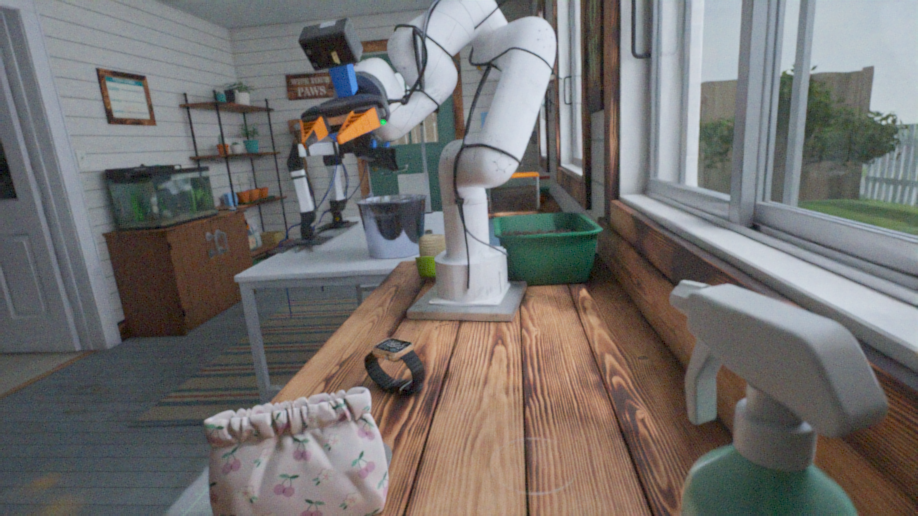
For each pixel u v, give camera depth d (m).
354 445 0.387
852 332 0.336
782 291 0.424
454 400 0.574
